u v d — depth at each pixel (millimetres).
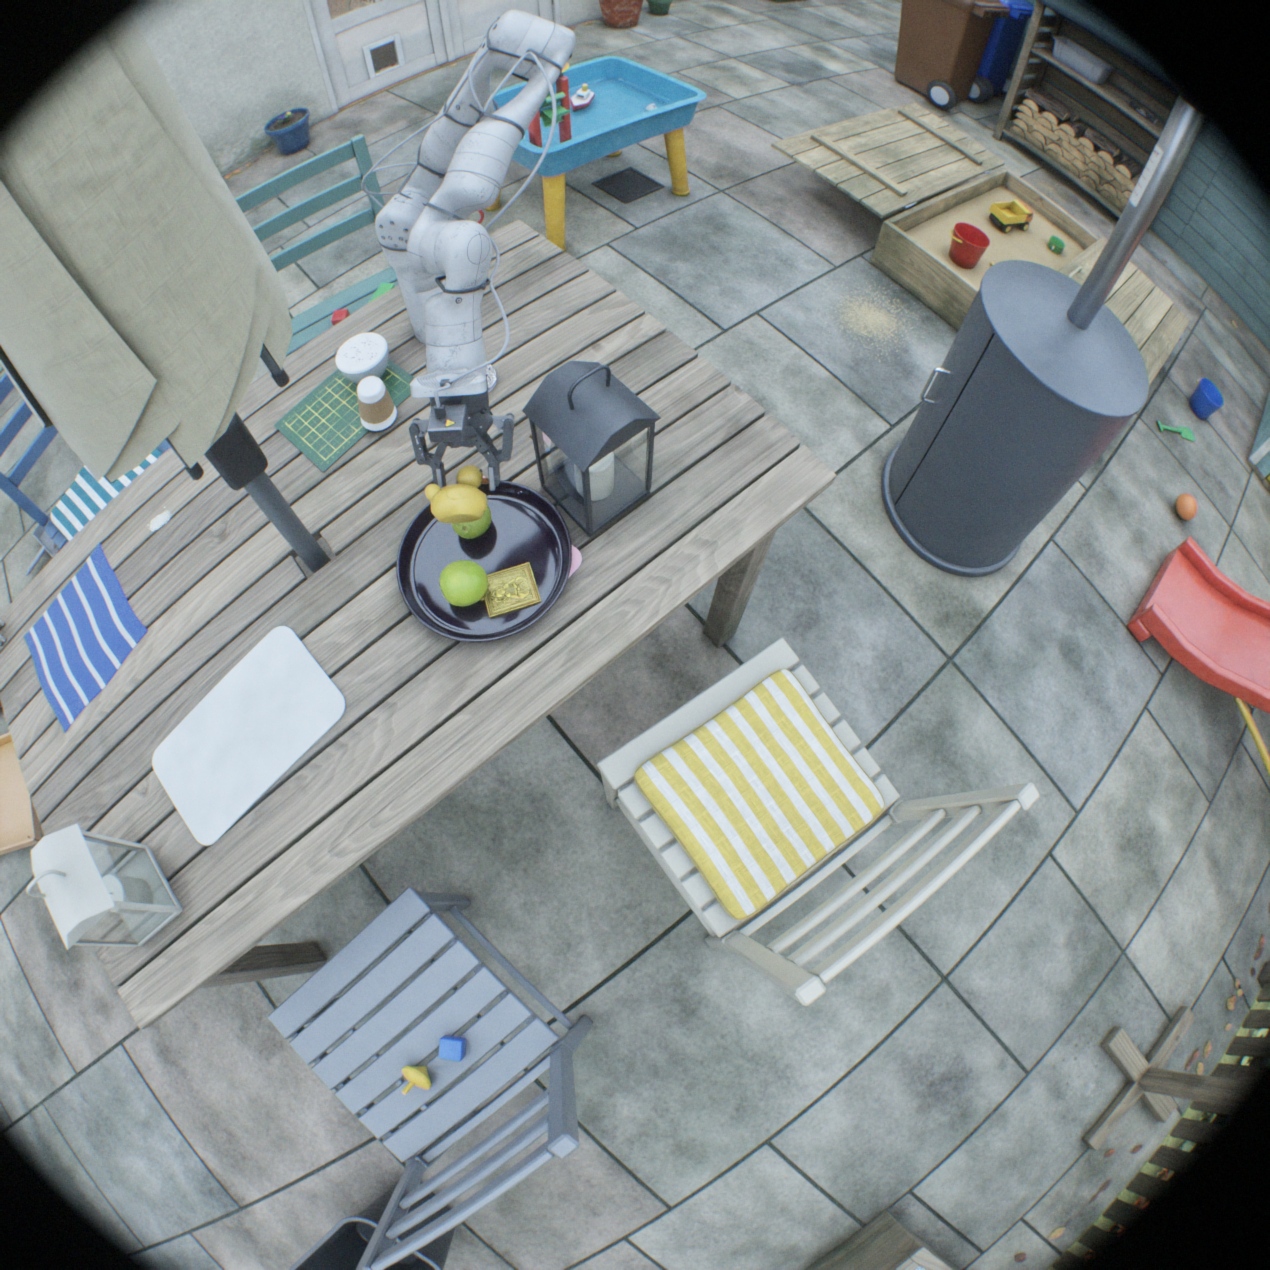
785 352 2190
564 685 1048
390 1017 1128
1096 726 1746
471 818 1704
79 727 1023
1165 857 1592
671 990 1555
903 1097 1423
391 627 1089
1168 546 1953
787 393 2129
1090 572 1916
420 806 988
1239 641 1603
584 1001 1548
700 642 1853
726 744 1260
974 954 1549
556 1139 701
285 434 1214
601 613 1085
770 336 2214
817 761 1248
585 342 1271
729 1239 1293
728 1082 1466
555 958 1585
